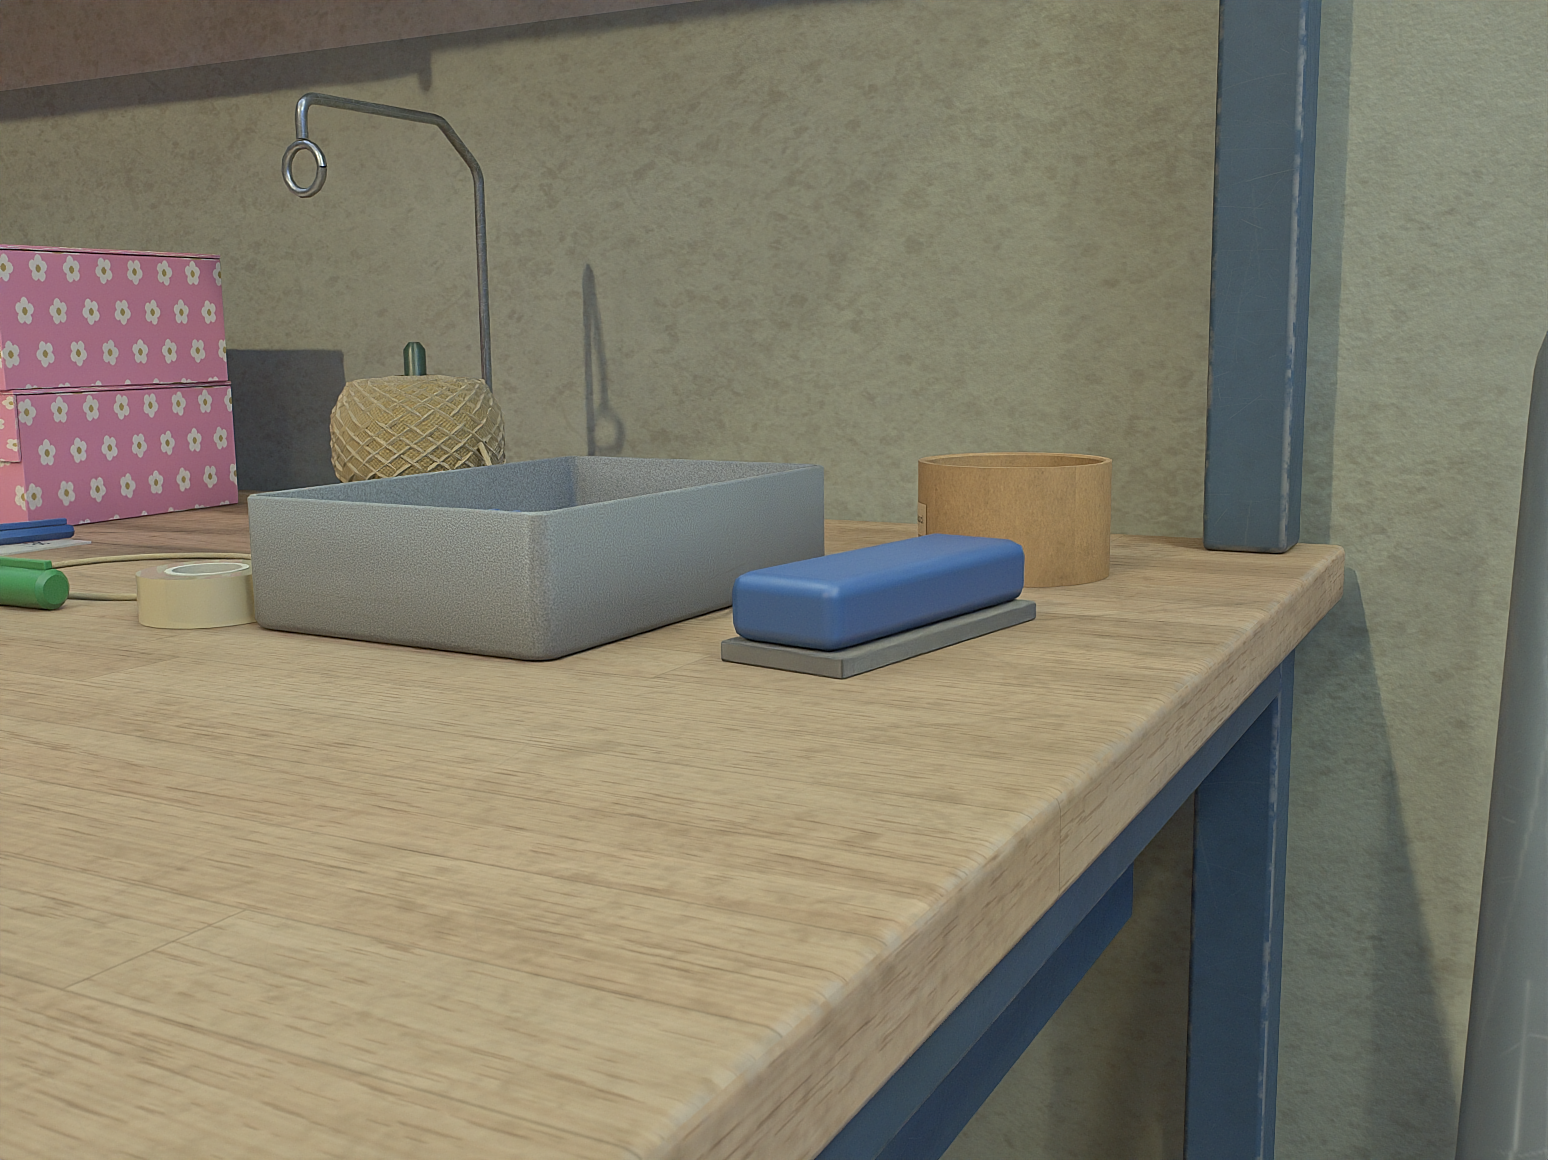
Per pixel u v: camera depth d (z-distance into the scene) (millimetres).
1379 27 737
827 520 881
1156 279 803
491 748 402
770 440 924
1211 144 781
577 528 512
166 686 479
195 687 477
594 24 940
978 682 471
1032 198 828
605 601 529
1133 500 825
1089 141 809
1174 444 811
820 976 257
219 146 1099
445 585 519
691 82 914
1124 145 801
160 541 825
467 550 512
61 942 276
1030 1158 911
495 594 509
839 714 434
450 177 1007
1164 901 849
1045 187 824
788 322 907
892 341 878
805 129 884
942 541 566
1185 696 465
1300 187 700
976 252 847
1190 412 805
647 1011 245
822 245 890
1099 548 655
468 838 330
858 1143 315
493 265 1001
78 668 507
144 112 1129
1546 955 227
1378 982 801
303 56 1051
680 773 377
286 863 316
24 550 787
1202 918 768
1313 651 793
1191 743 477
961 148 842
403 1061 229
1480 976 236
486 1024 241
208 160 1106
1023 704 443
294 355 1094
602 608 528
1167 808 541
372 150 1034
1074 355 829
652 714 436
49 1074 226
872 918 283
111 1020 244
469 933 278
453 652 525
